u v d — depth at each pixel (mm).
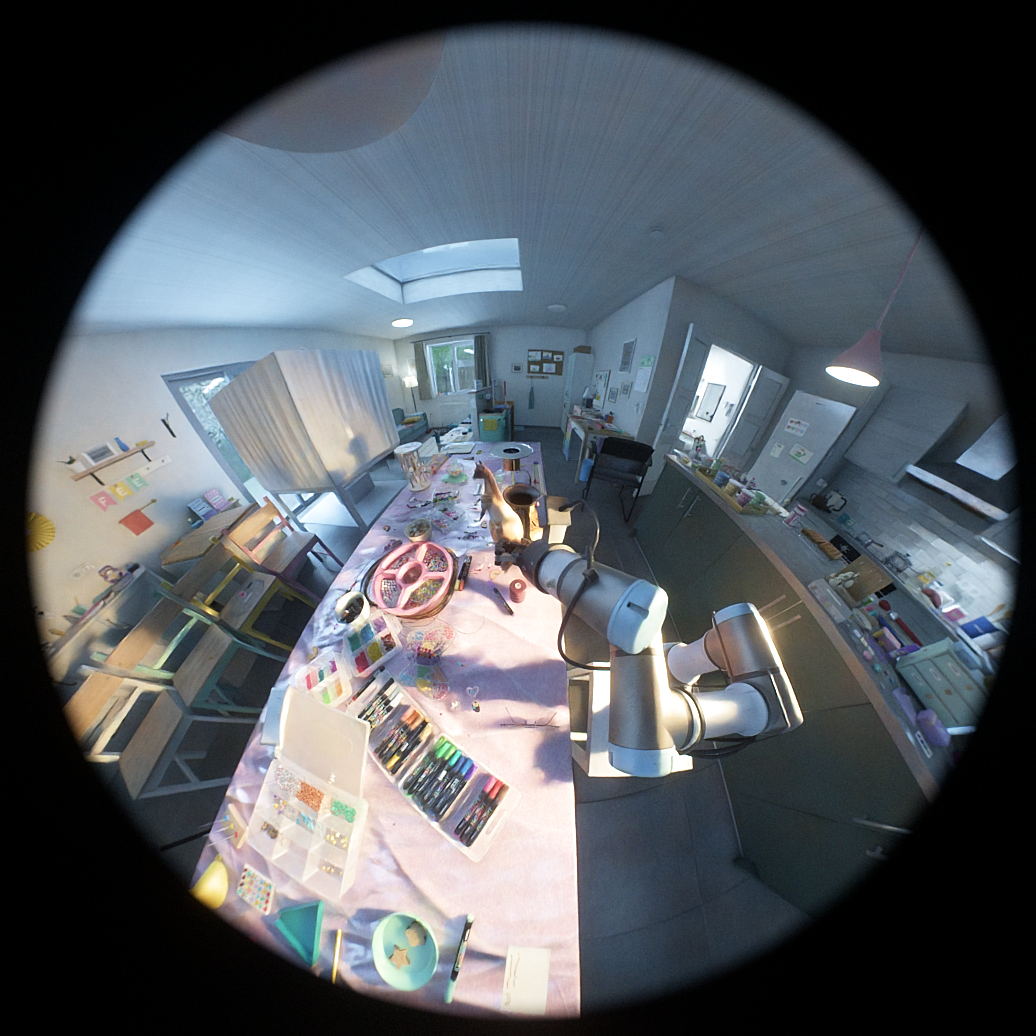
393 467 2919
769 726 71
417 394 4115
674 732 91
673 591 1080
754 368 1164
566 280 1318
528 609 509
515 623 477
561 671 382
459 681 355
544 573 218
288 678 255
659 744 85
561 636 159
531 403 4314
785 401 1124
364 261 670
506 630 461
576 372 3199
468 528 755
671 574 1123
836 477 721
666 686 123
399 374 3711
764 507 608
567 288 1493
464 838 114
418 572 573
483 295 1726
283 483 1016
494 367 3771
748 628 153
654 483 2281
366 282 982
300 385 643
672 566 1123
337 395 926
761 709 83
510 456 560
